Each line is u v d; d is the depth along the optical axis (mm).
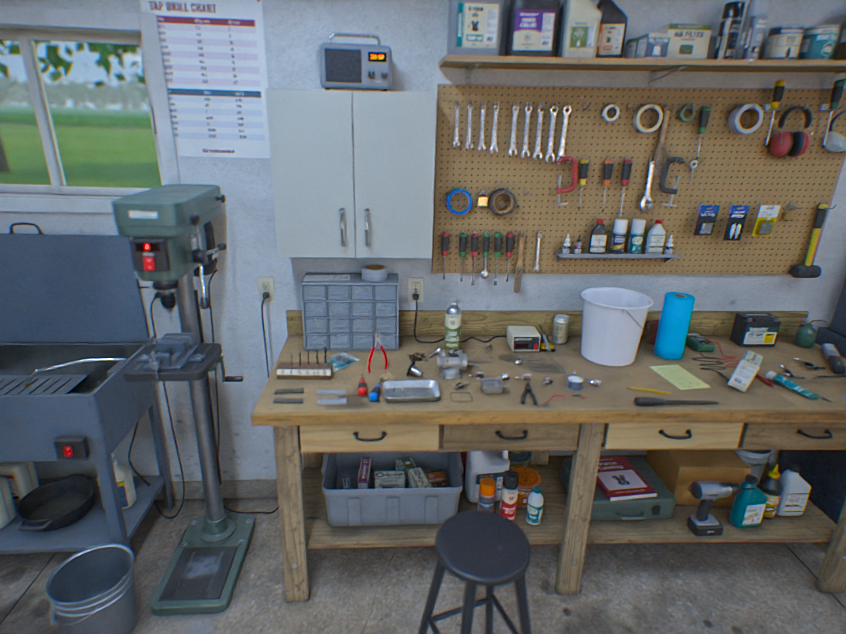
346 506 2195
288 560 2116
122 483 2360
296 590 2171
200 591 2176
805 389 2032
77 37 2061
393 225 2071
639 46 1968
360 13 2030
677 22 2094
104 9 1990
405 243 2098
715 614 2186
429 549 2463
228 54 2055
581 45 1921
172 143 2147
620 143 2219
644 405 1906
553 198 2284
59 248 2223
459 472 2278
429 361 2222
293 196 2015
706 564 2425
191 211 1845
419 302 2443
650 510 2304
